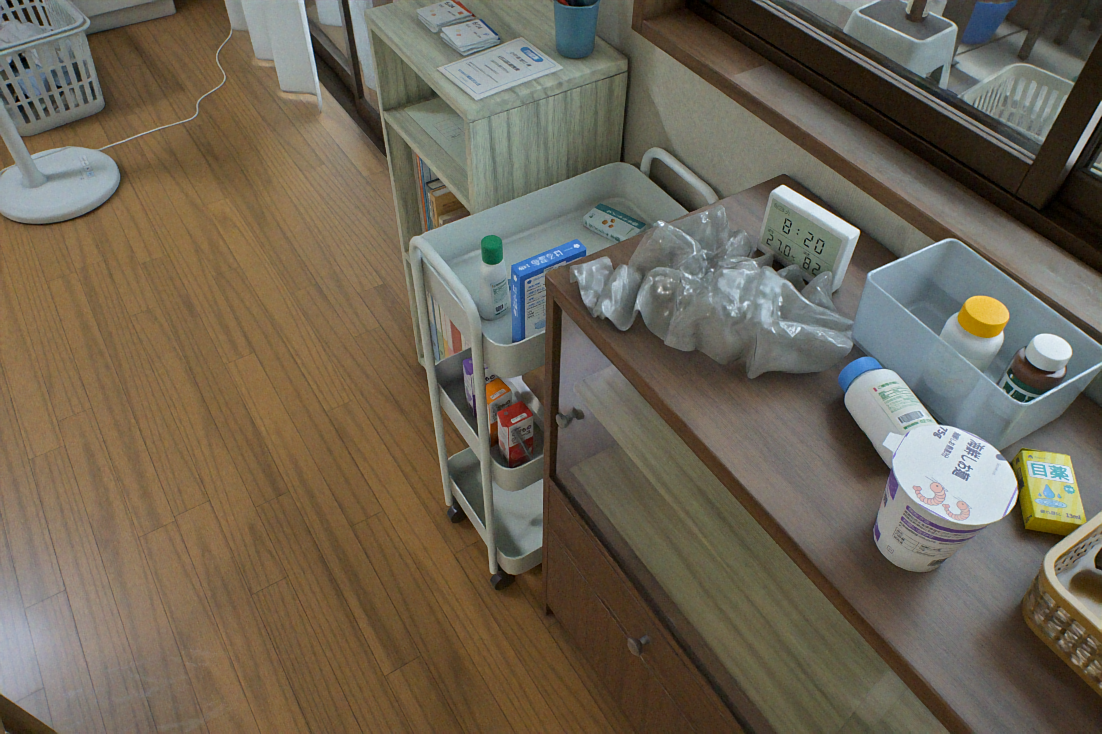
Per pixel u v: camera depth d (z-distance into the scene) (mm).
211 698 1521
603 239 1366
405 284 2250
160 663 1561
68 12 2661
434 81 1264
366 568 1696
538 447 1440
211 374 2029
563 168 1391
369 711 1510
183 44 3074
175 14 3224
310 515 1775
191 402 1971
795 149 1104
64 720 1491
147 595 1650
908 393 794
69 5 2624
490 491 1398
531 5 1425
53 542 1723
